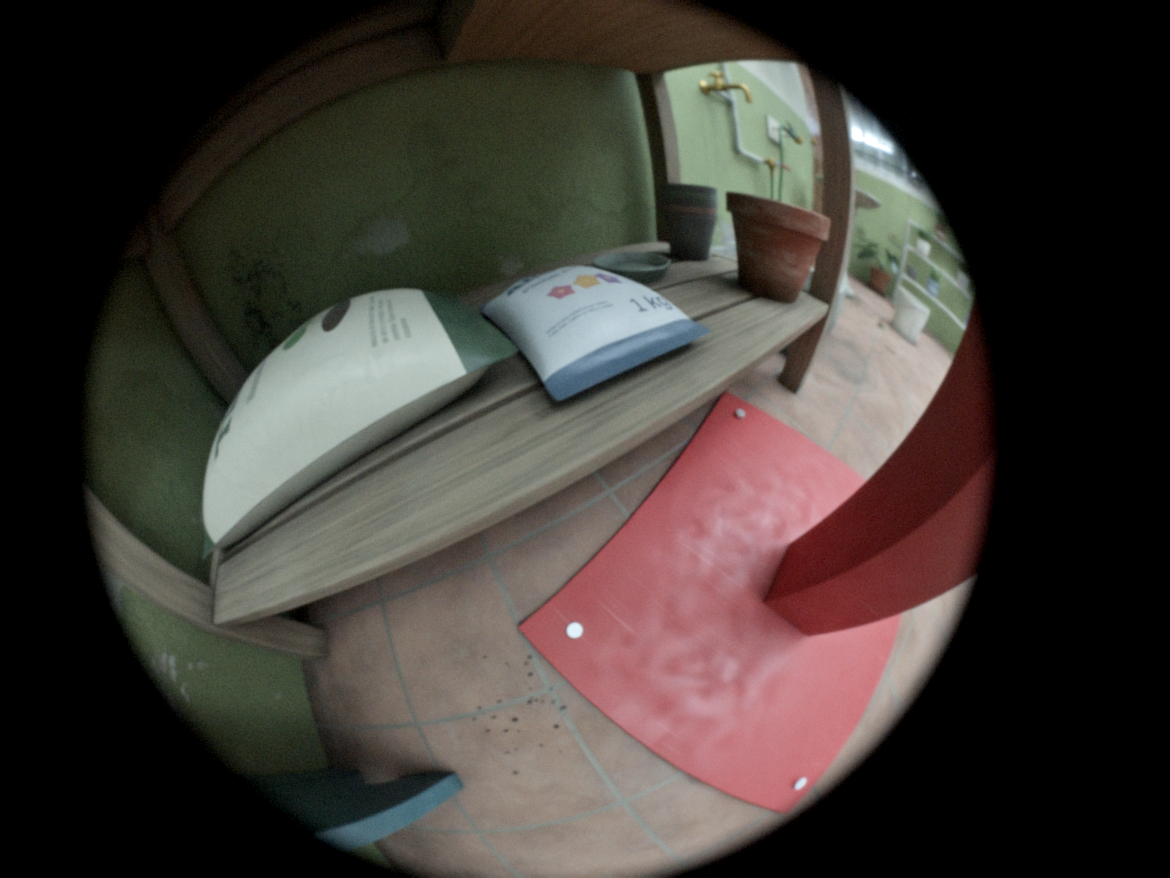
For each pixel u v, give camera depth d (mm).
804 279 220
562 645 249
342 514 177
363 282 408
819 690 94
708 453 371
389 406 185
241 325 299
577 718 191
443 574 345
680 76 206
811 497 268
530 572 329
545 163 383
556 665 234
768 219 181
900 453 78
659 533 314
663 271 332
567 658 237
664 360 218
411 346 187
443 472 185
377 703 209
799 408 386
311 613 309
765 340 213
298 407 157
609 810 83
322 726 158
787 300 256
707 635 214
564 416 197
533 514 386
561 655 241
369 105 161
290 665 212
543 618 275
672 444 412
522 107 271
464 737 182
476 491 169
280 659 201
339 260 354
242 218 174
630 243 589
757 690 142
